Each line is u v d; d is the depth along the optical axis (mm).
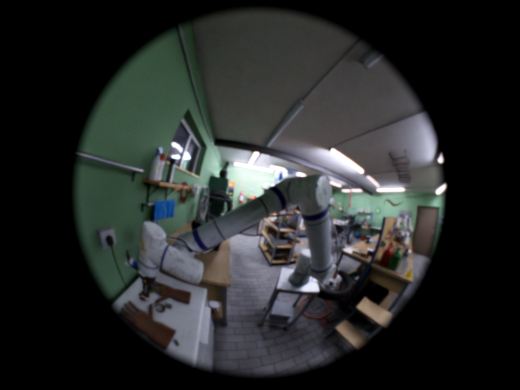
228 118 1521
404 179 1085
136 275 245
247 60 454
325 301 870
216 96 979
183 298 294
